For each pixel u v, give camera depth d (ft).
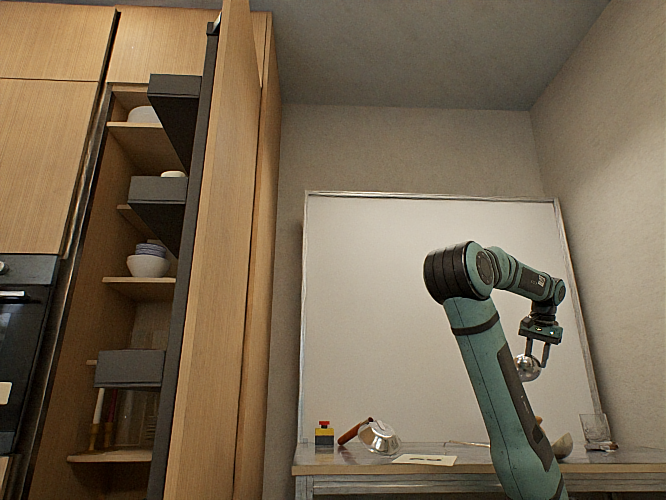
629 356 5.402
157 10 5.791
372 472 3.398
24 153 4.948
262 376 5.423
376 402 5.536
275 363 6.240
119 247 5.655
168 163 6.077
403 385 5.630
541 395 5.696
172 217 3.263
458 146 7.700
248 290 4.522
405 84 7.366
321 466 3.391
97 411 4.823
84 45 5.526
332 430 5.074
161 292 5.710
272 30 5.987
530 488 2.701
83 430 4.853
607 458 3.842
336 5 5.908
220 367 3.237
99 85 5.371
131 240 6.018
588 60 6.315
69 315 4.534
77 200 4.950
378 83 7.342
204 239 2.668
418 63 6.914
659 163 4.981
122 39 5.591
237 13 3.651
